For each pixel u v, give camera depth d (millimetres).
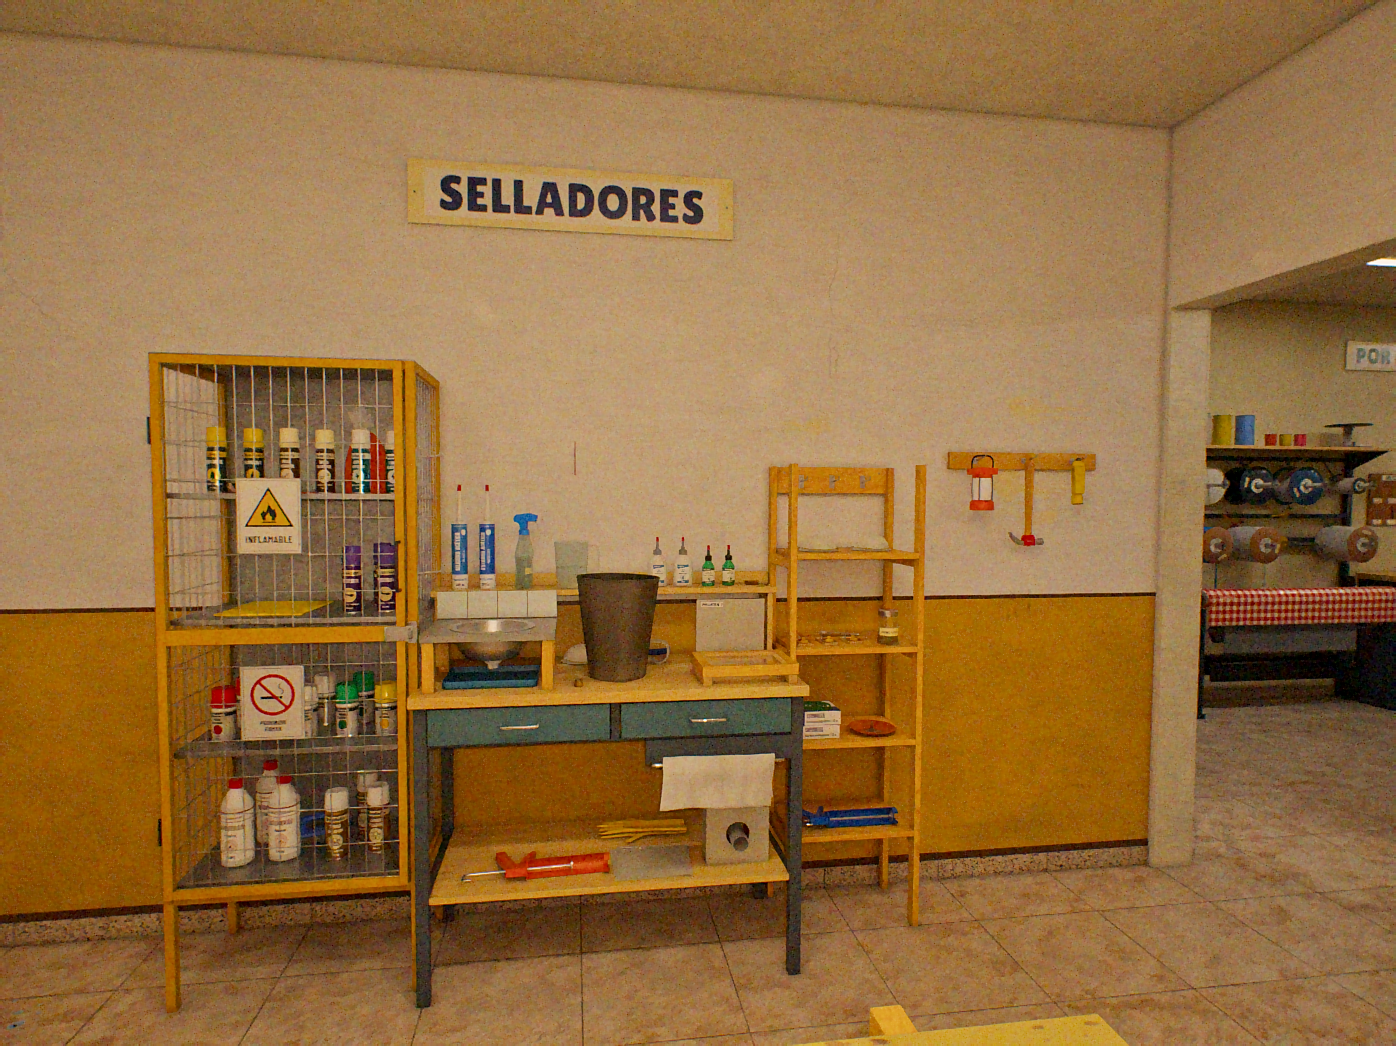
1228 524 5497
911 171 2781
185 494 2118
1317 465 5581
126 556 2461
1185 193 2855
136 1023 2106
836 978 2318
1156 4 2186
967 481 2869
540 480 2640
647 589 2295
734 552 2752
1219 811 3568
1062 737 2975
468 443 2600
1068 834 2998
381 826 2356
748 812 2388
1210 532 5143
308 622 2181
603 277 2639
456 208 2547
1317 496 5347
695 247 2680
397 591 2126
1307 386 5538
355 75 2494
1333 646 5293
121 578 2462
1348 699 5574
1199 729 4833
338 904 2603
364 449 2251
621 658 2301
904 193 2781
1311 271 2449
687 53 2440
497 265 2586
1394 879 2938
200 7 2221
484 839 2546
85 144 2390
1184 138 2859
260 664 2524
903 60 2473
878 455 2813
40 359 2399
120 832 2497
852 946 2483
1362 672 5499
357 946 2470
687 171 2664
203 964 2371
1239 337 5440
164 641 2081
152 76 2408
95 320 2417
